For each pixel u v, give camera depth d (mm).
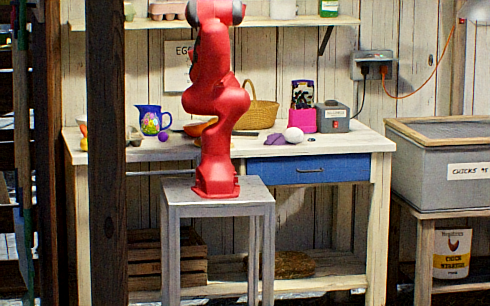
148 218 5432
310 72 5445
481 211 5147
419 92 5587
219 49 4360
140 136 4863
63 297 5334
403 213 5712
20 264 4669
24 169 4370
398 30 5496
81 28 4925
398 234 5564
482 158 5097
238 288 5049
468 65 5612
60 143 5170
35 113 4999
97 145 3022
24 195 4395
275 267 5159
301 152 4864
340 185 5501
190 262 5030
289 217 5585
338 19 5194
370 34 5467
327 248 5616
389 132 5437
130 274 4973
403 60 5533
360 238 5690
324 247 5660
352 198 5572
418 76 5568
